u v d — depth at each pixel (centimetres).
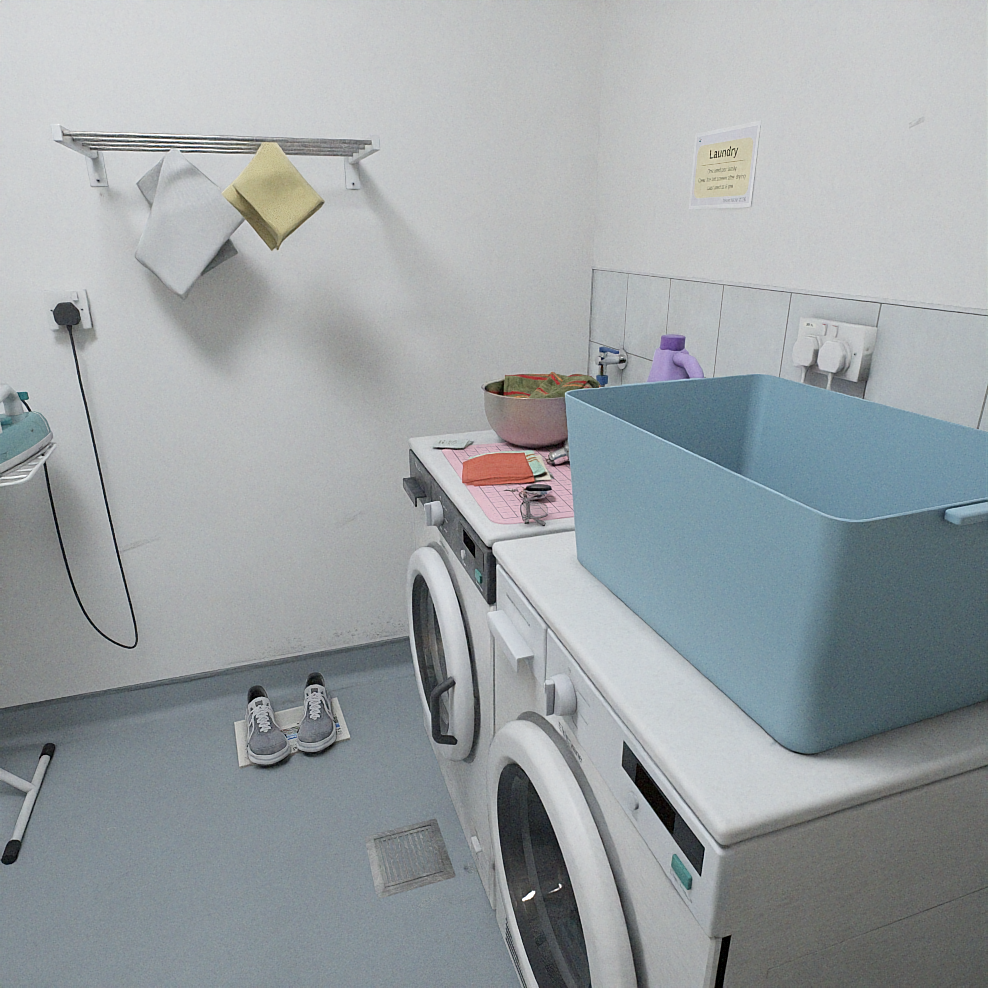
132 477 179.0
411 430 198.3
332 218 173.5
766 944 65.4
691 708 72.2
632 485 83.2
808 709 63.1
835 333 115.2
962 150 94.8
